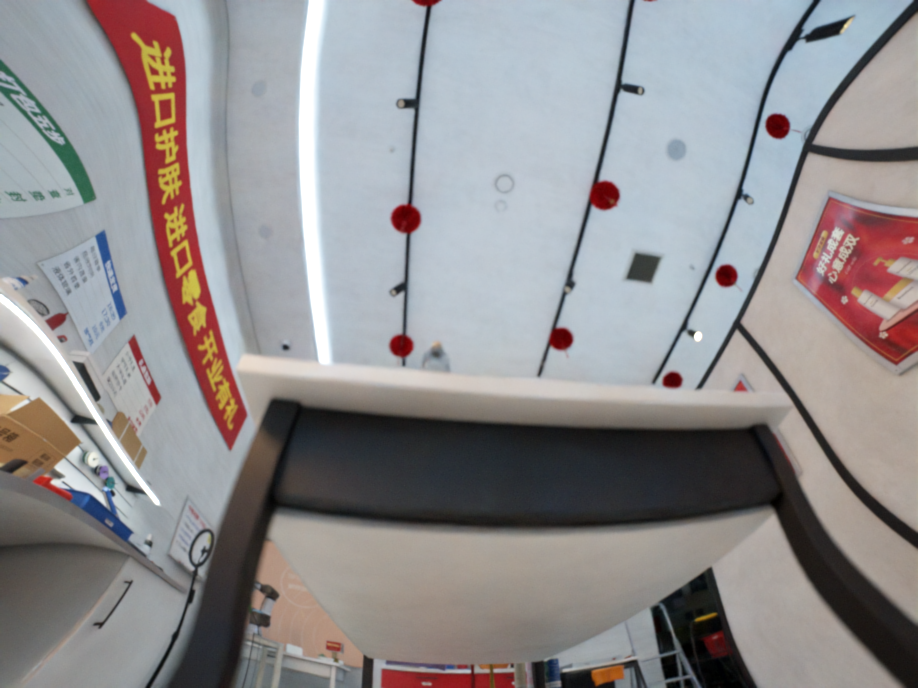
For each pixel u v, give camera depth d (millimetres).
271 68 2235
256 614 1897
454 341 4116
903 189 920
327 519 369
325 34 2255
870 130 1004
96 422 1300
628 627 2633
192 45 1668
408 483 384
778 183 2894
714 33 2118
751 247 3370
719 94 2453
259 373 418
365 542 392
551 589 511
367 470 390
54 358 1065
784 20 2038
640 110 2657
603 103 2649
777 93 2344
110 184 1383
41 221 1088
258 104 2412
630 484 407
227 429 3220
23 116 1034
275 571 2982
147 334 2003
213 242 2733
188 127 1966
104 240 1433
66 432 1022
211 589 246
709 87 2430
